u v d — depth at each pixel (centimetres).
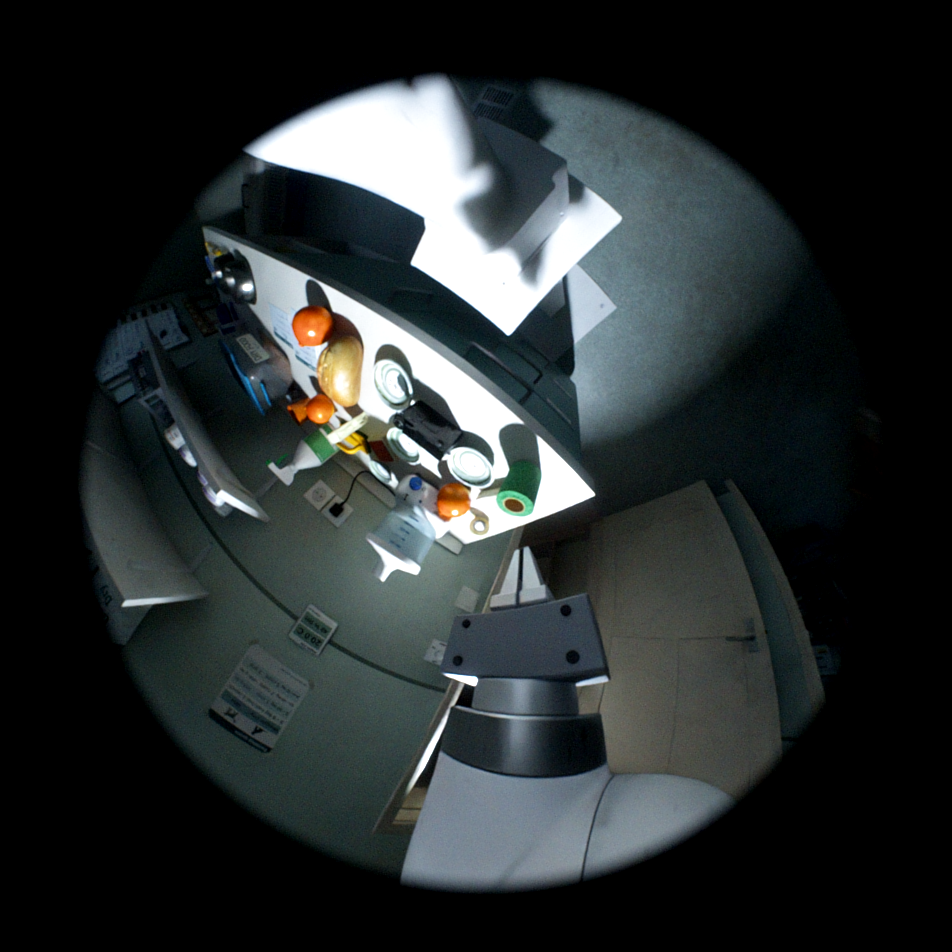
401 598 49.7
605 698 51.5
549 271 14.2
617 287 46.7
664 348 54.2
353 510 52.7
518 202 6.4
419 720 31.0
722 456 65.8
